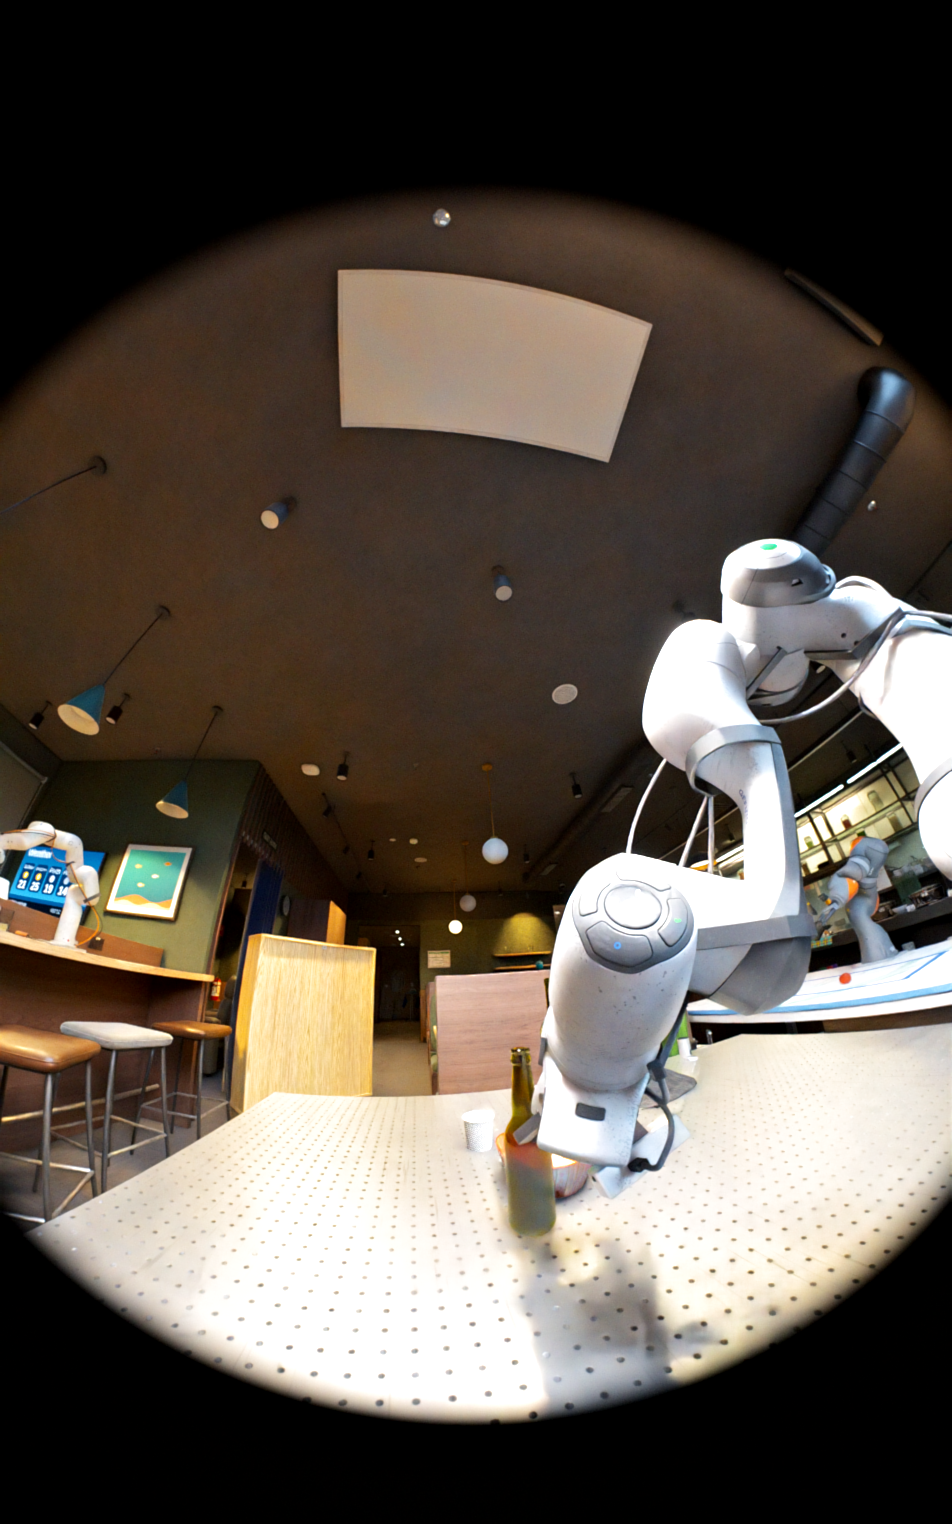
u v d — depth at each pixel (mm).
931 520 993
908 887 2409
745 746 260
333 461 1165
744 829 269
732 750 268
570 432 1075
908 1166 149
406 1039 6099
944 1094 212
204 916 2217
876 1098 300
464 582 1749
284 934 3588
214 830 2579
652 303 611
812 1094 408
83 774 2626
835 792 3801
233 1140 445
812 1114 347
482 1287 181
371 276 545
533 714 2701
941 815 138
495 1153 477
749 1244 163
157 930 2090
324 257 472
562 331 733
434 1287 182
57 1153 721
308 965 2248
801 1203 185
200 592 1593
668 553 1572
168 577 1469
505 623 1988
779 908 189
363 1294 168
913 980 748
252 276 471
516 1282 188
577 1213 286
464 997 1410
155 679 2055
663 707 316
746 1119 415
